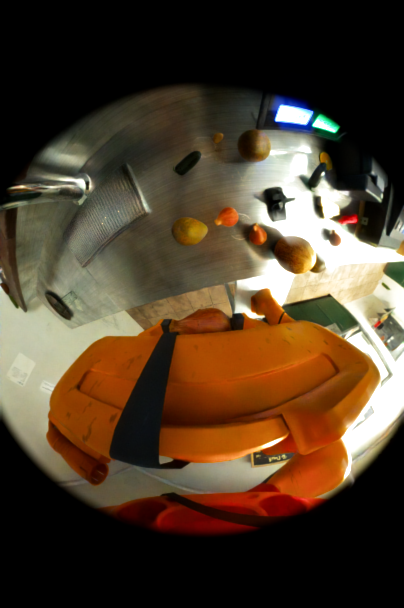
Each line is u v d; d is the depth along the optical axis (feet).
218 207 0.670
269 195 0.510
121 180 0.401
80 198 0.362
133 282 1.211
